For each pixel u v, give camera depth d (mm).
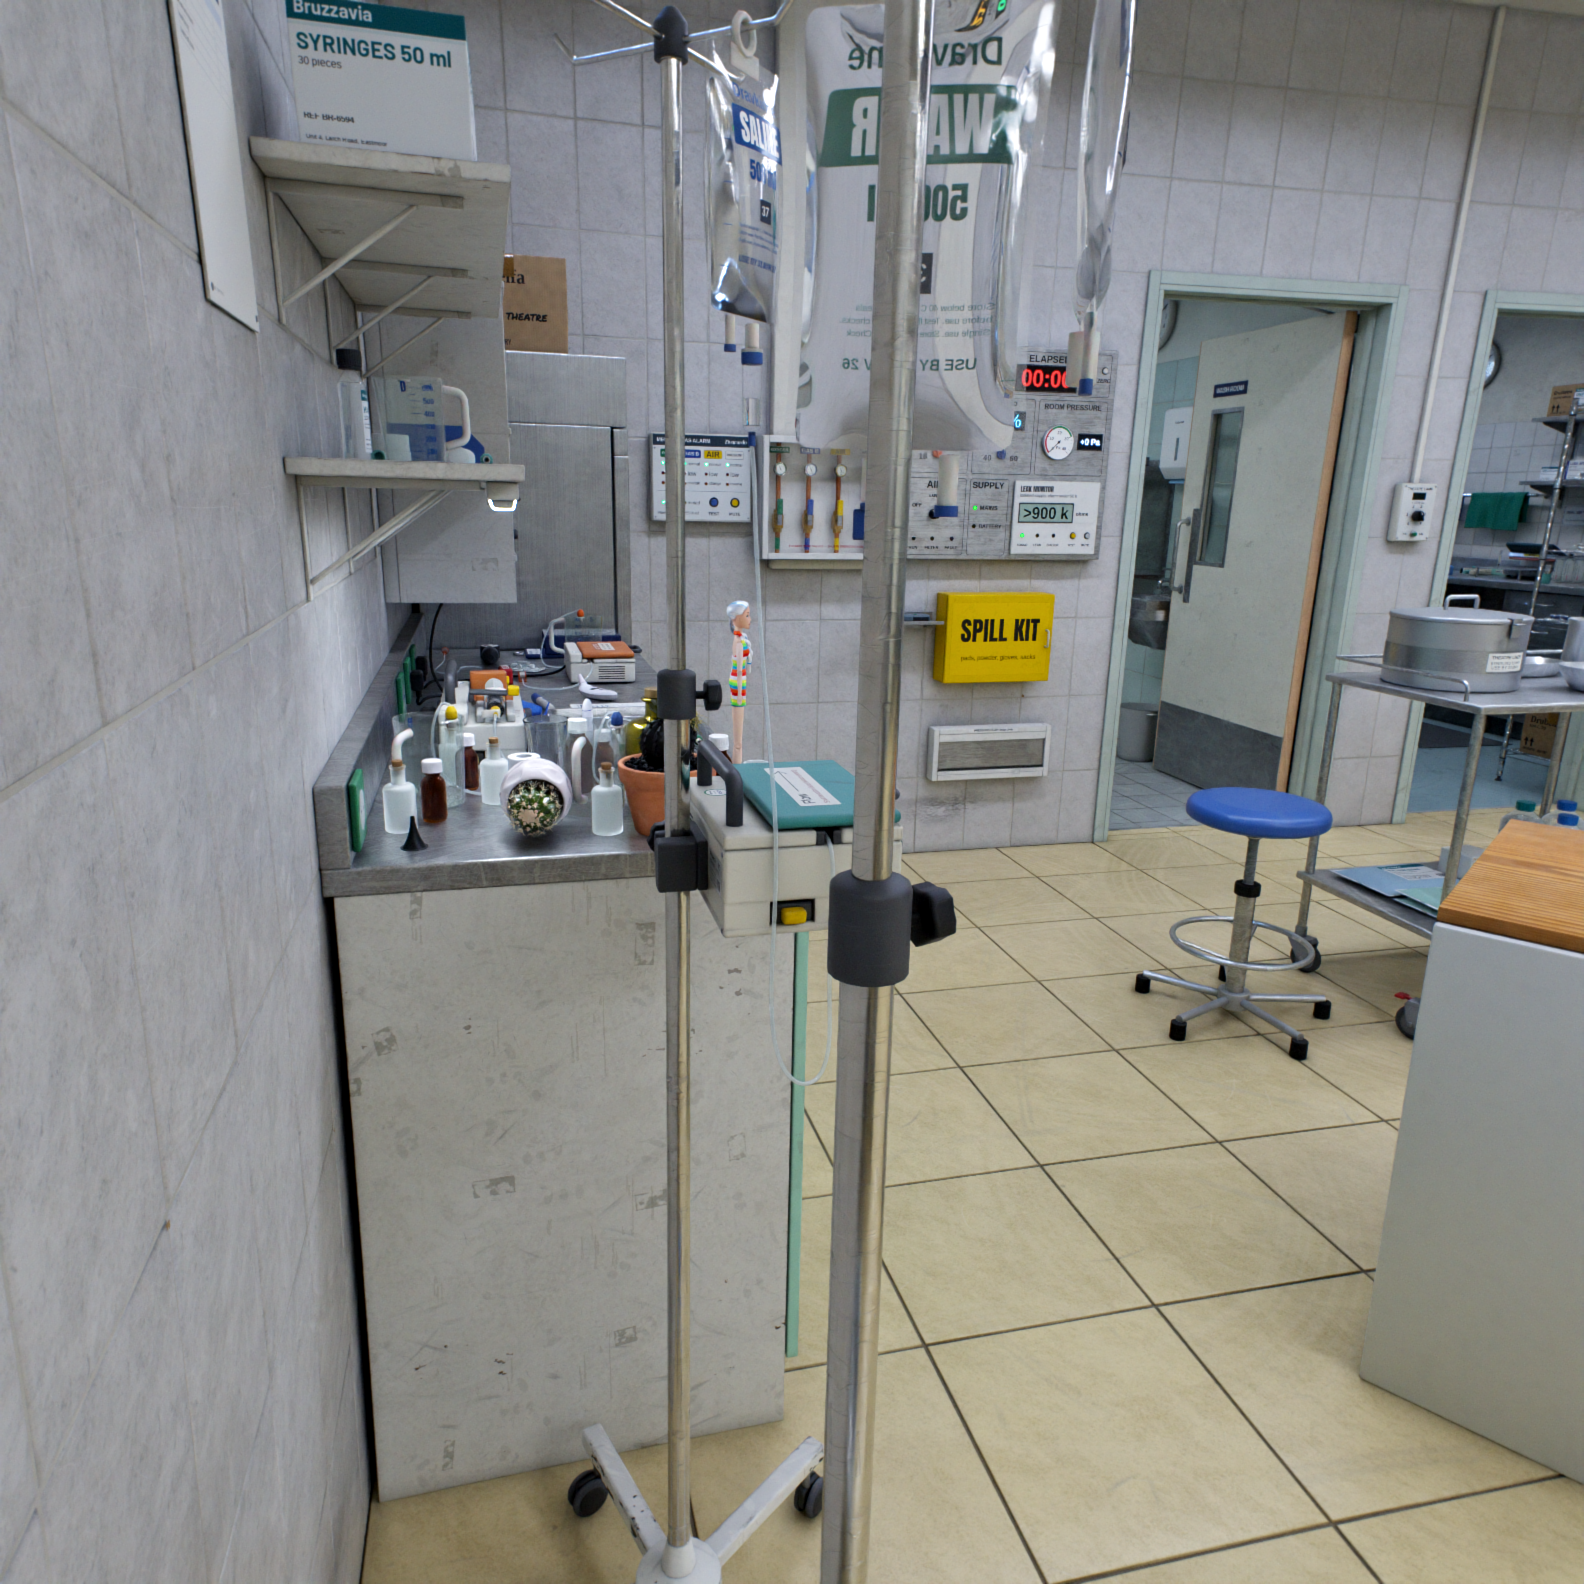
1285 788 4920
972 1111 2539
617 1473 1470
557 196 3480
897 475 443
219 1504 798
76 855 573
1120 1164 2354
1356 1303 1975
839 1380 550
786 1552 1489
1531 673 3112
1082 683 4365
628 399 3678
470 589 2342
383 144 1176
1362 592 4581
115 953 622
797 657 4045
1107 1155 2386
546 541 3127
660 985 1463
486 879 1367
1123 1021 2995
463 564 2327
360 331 1674
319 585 1427
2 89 547
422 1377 1520
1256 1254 2090
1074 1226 2151
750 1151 1562
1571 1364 1615
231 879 890
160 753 721
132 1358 629
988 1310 1926
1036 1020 2987
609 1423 1615
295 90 1148
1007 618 4097
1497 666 2834
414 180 1206
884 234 423
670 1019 1138
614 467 3124
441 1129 1437
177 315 825
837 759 4186
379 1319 1482
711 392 3739
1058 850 4437
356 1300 1480
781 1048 1533
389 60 1160
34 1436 506
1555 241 4395
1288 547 4780
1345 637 4601
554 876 1388
